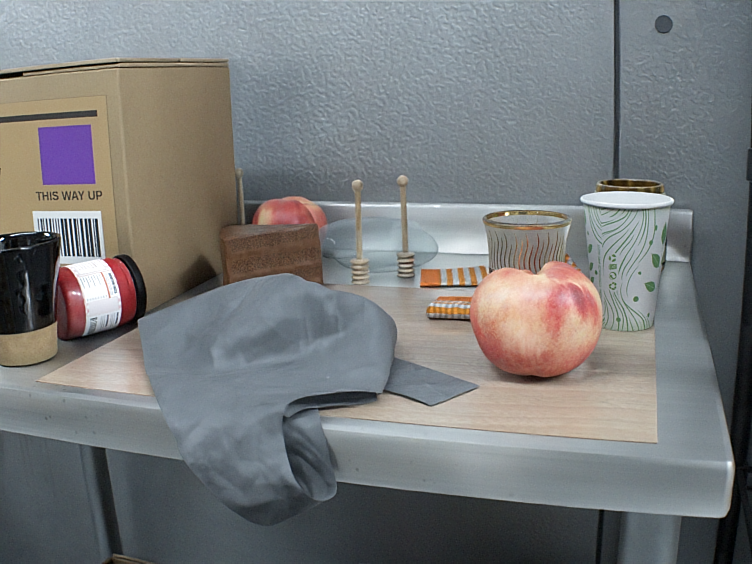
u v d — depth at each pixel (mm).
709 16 894
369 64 1029
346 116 1054
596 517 1077
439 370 613
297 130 1078
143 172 780
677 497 461
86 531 1366
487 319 567
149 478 1291
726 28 891
